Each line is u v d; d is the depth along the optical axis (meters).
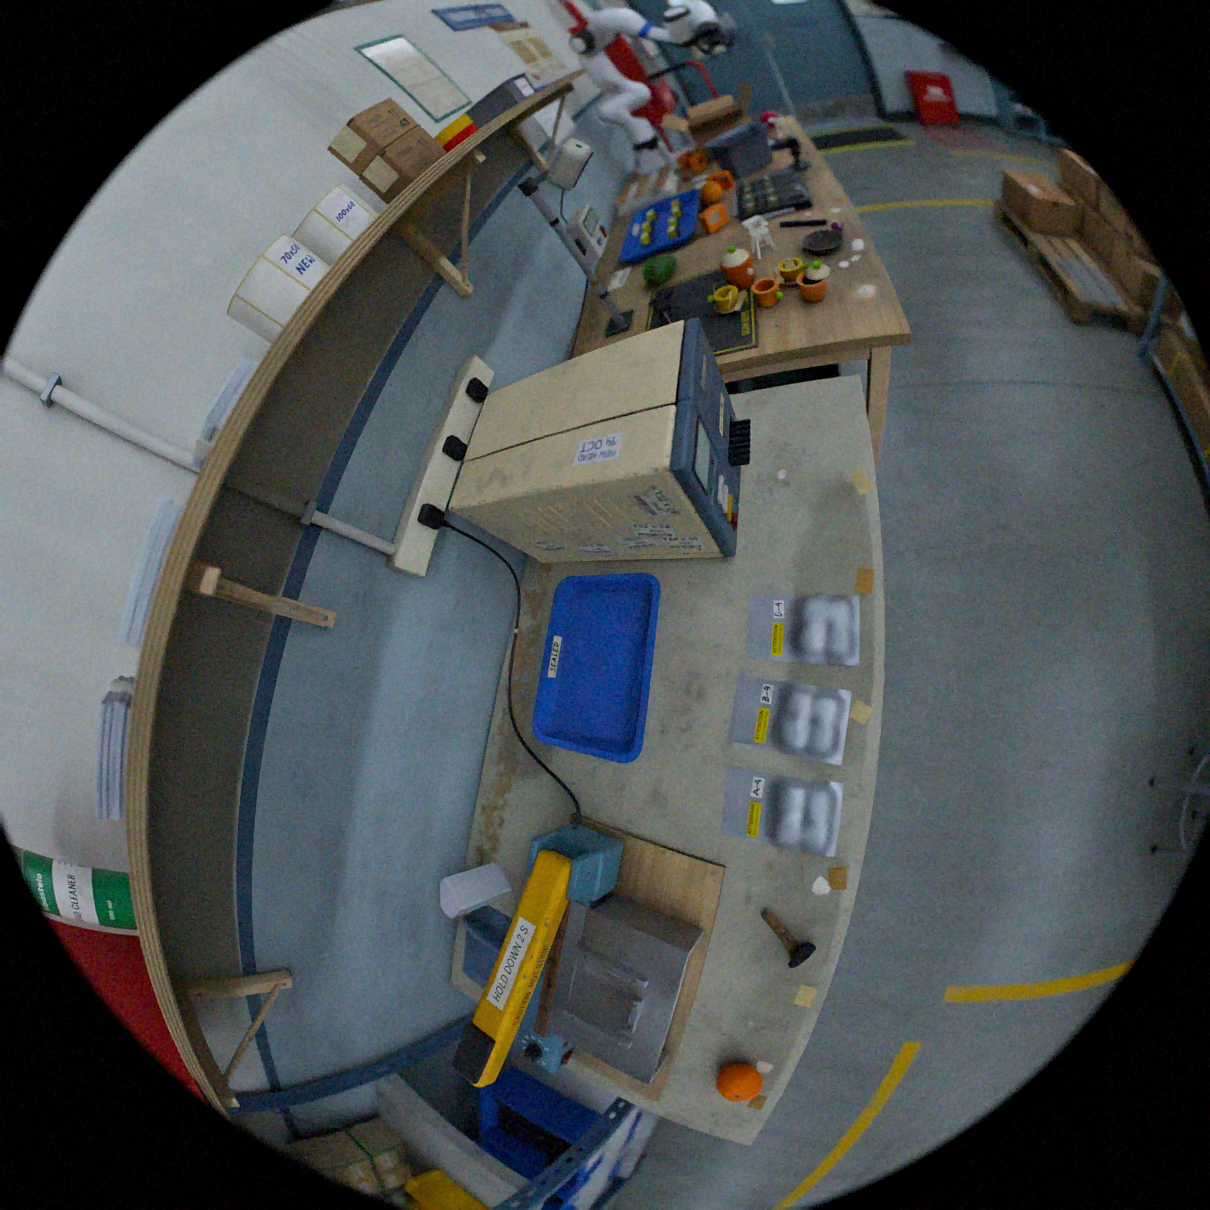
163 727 0.305
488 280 0.731
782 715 0.485
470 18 0.416
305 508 0.456
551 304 0.924
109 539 0.254
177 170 0.165
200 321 0.304
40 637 0.171
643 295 0.877
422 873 0.622
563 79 0.487
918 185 1.307
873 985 0.697
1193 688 0.358
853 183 1.573
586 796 0.606
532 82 0.724
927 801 0.829
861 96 1.465
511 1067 0.626
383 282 0.528
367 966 0.487
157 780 0.287
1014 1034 0.336
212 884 0.315
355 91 0.333
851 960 0.765
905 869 0.795
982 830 0.713
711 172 0.963
